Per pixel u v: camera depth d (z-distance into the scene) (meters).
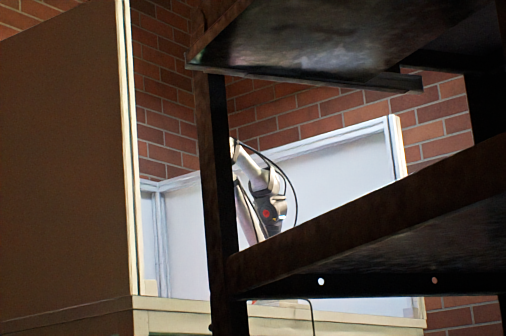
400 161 3.089
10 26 3.448
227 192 1.334
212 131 1.289
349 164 3.240
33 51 2.213
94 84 2.069
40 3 3.605
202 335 2.113
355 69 1.359
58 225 2.062
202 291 3.533
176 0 4.355
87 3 2.127
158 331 1.959
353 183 3.217
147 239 3.641
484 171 0.801
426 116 3.786
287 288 1.332
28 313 2.072
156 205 3.704
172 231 3.672
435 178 0.859
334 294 1.350
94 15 2.106
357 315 2.629
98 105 2.050
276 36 1.217
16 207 2.156
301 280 1.346
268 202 2.521
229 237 1.315
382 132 3.181
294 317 2.368
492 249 1.285
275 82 4.262
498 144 0.787
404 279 1.432
